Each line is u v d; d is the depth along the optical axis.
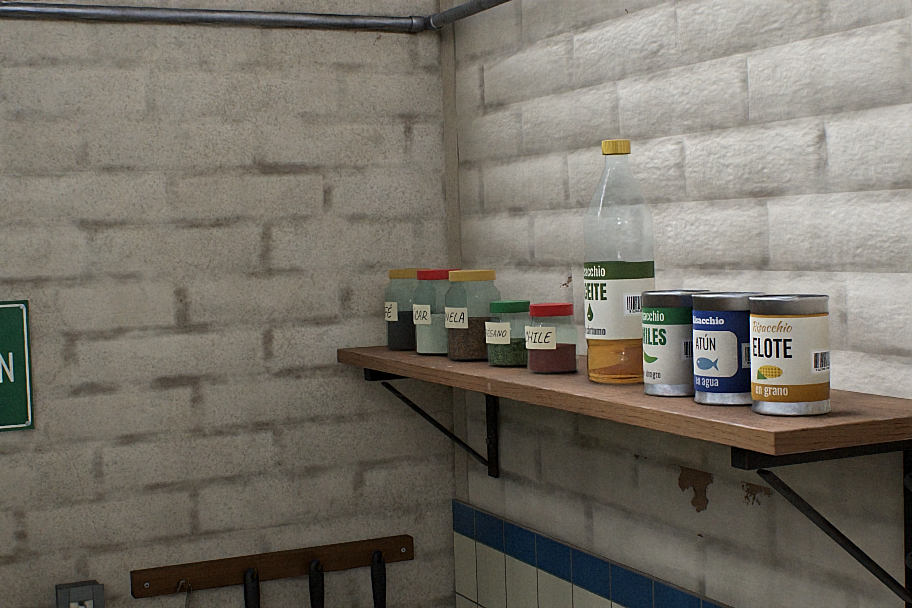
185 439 2.198
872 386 1.414
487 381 1.689
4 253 2.067
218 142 2.201
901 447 1.325
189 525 2.207
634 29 1.789
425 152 2.355
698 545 1.725
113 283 2.144
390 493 2.349
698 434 1.280
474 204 2.259
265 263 2.248
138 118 2.152
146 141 2.152
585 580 1.959
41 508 2.108
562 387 1.552
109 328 2.143
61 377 2.112
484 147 2.214
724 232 1.631
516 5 2.098
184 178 2.183
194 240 2.192
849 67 1.418
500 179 2.169
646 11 1.770
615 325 1.545
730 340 1.342
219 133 2.202
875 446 1.311
